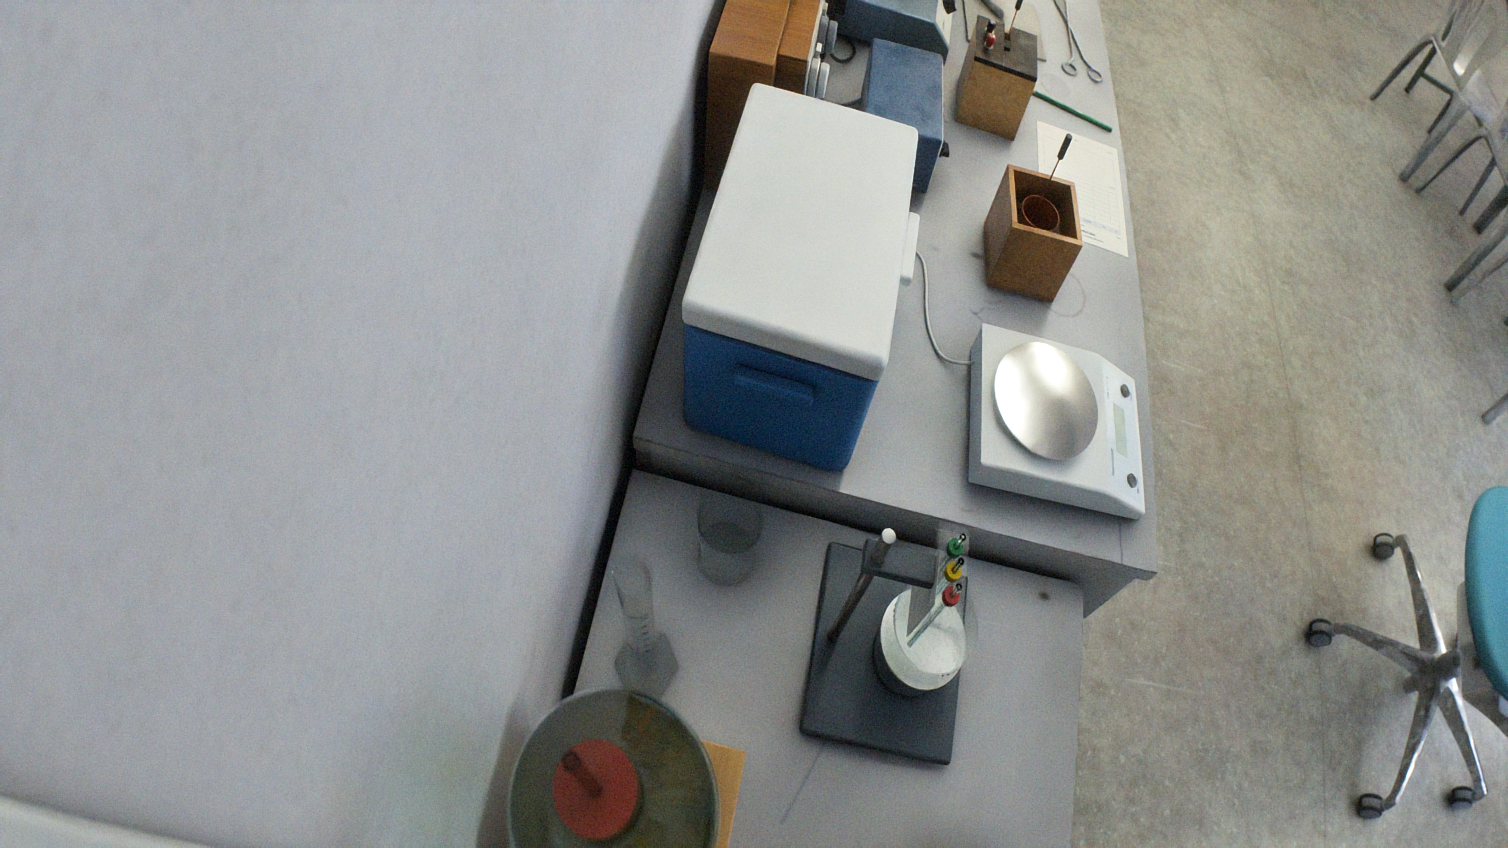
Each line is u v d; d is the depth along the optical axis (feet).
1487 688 3.863
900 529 2.941
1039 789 2.532
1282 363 6.511
